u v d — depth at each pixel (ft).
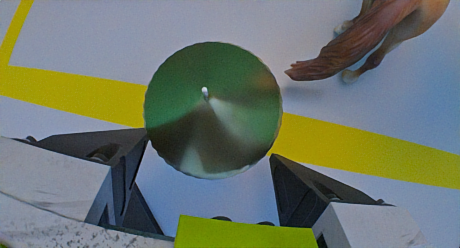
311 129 0.615
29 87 0.644
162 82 0.342
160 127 0.335
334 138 0.611
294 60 0.639
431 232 0.570
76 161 0.192
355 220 0.224
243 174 0.605
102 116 0.627
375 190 0.593
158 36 0.653
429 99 0.622
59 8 0.680
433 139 0.606
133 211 0.563
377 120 0.616
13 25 0.681
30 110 0.635
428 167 0.596
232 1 0.664
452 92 0.624
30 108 0.636
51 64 0.652
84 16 0.670
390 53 0.640
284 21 0.654
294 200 0.324
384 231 0.217
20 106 0.638
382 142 0.608
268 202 0.595
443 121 0.612
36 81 0.646
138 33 0.656
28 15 0.684
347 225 0.215
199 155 0.327
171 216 0.594
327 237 0.230
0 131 0.629
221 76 0.318
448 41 0.648
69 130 0.625
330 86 0.629
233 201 0.597
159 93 0.339
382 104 0.621
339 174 0.601
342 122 0.617
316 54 0.641
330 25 0.652
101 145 0.261
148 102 0.348
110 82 0.639
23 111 0.635
